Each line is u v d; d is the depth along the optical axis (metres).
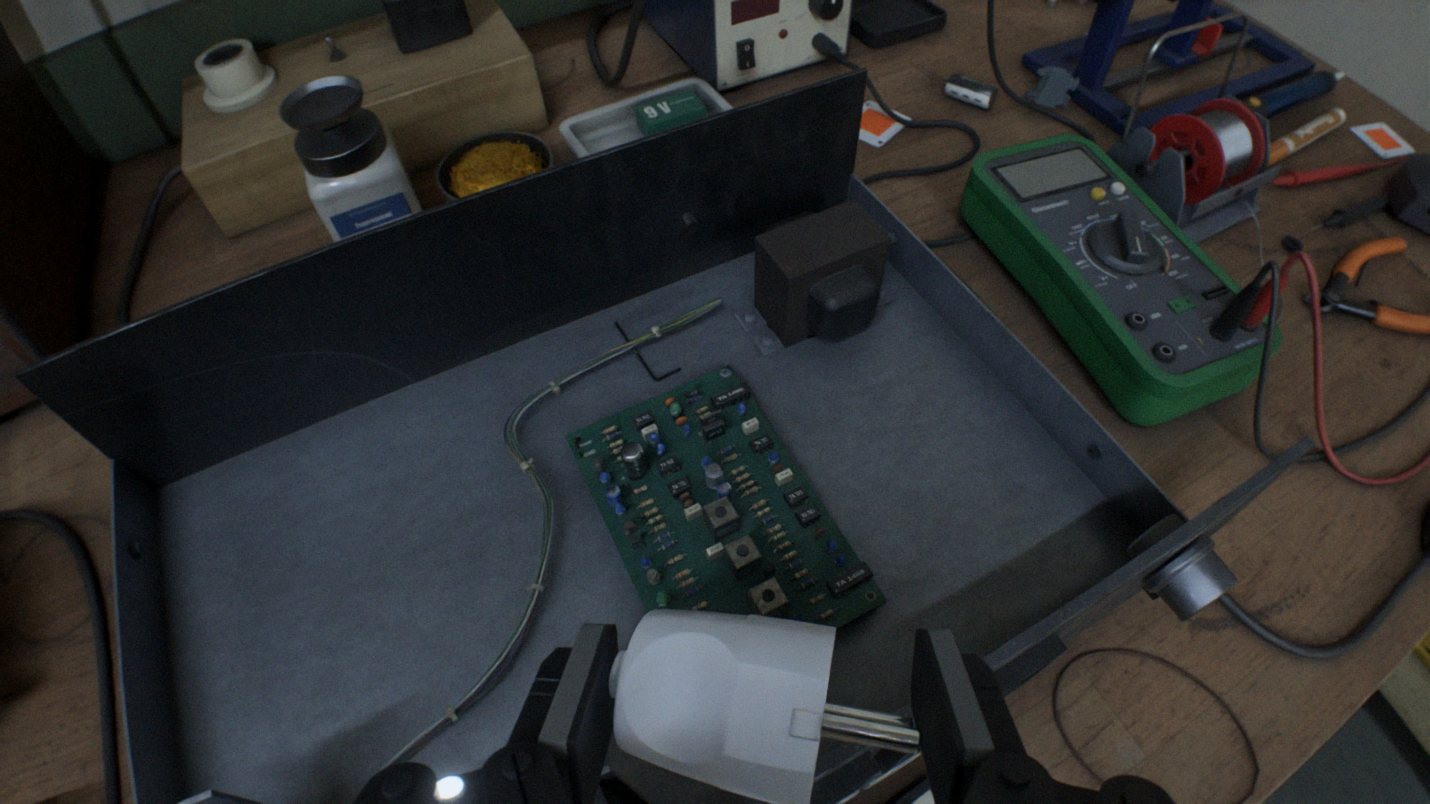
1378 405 0.386
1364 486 0.355
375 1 0.565
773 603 0.288
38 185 0.425
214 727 0.282
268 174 0.466
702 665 0.144
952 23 0.635
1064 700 0.300
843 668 0.297
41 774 0.276
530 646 0.304
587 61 0.604
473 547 0.331
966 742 0.122
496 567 0.326
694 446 0.348
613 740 0.282
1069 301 0.392
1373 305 0.426
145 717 0.264
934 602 0.313
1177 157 0.421
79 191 0.485
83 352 0.279
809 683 0.136
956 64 0.593
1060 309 0.401
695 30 0.548
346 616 0.312
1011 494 0.343
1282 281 0.336
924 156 0.520
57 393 0.284
